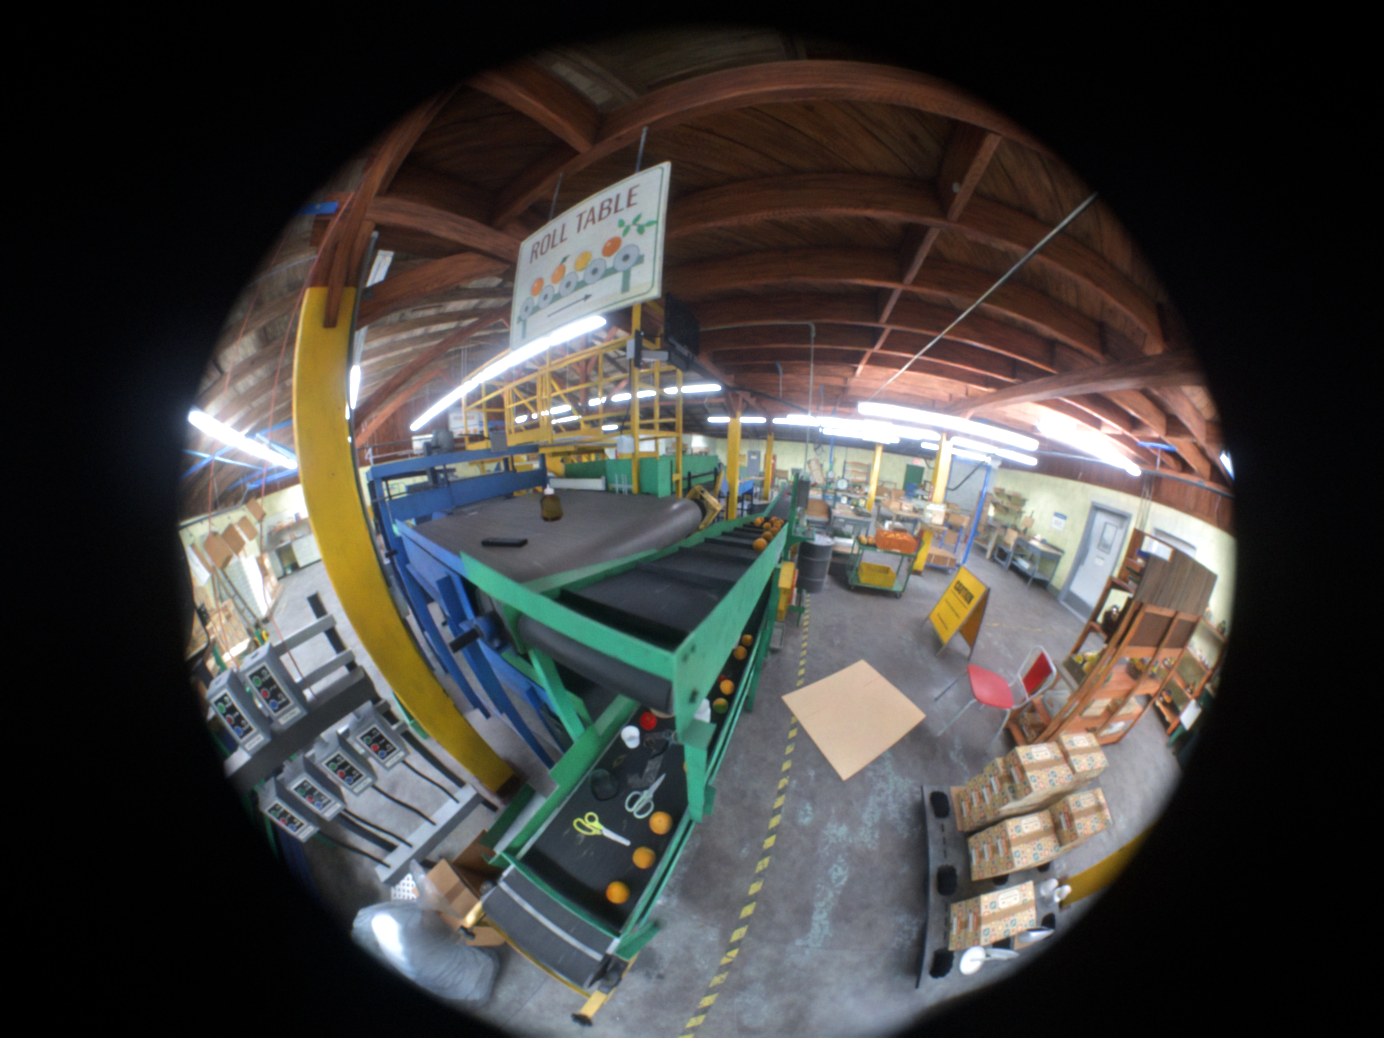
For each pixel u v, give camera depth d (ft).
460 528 3.120
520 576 1.934
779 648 7.777
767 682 6.720
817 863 2.472
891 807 3.126
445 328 8.540
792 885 2.177
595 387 27.428
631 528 3.289
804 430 34.570
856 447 34.559
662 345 6.506
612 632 1.061
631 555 3.067
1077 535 7.465
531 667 2.679
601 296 1.532
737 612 2.071
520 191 1.150
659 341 5.906
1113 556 4.720
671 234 2.486
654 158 1.307
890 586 10.594
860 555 14.037
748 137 0.949
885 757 4.209
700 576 2.611
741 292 5.169
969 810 2.109
